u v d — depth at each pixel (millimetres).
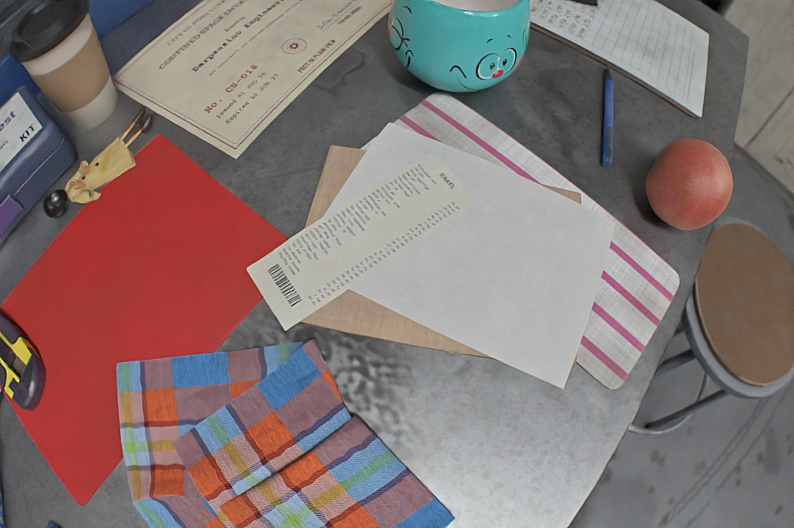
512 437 293
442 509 262
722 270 679
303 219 359
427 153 384
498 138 400
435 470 282
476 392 306
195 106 408
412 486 268
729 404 1149
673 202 328
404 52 373
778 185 1519
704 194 308
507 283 335
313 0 486
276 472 270
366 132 399
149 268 333
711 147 320
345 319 321
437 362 315
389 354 316
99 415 278
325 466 269
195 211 356
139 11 486
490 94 427
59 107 355
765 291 664
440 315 324
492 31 333
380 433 292
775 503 973
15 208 325
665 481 1052
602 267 344
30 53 276
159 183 367
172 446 275
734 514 978
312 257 339
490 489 276
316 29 460
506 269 340
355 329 318
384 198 361
